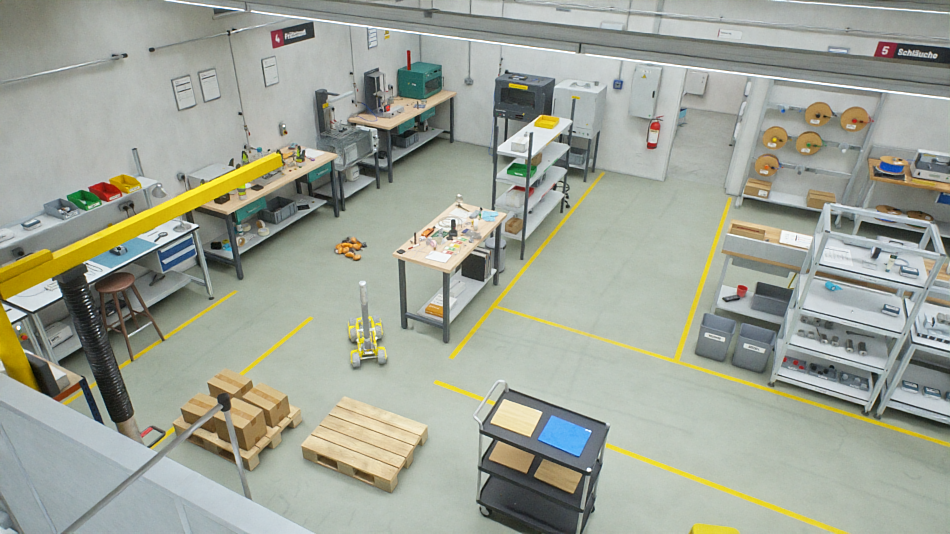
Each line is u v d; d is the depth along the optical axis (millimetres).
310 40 8084
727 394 5588
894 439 5174
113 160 6039
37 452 2549
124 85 5949
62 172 5628
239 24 6990
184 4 6308
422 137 10538
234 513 2027
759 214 8759
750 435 5171
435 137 11194
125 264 5589
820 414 5401
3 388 2502
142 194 6419
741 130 8947
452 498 4571
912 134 7935
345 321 6399
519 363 5889
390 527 4354
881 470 4892
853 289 5476
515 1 9437
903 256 5111
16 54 5062
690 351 6101
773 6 7971
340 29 8565
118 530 2544
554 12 9248
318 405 5358
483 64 10151
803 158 8632
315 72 8324
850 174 8395
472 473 4769
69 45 5410
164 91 6349
